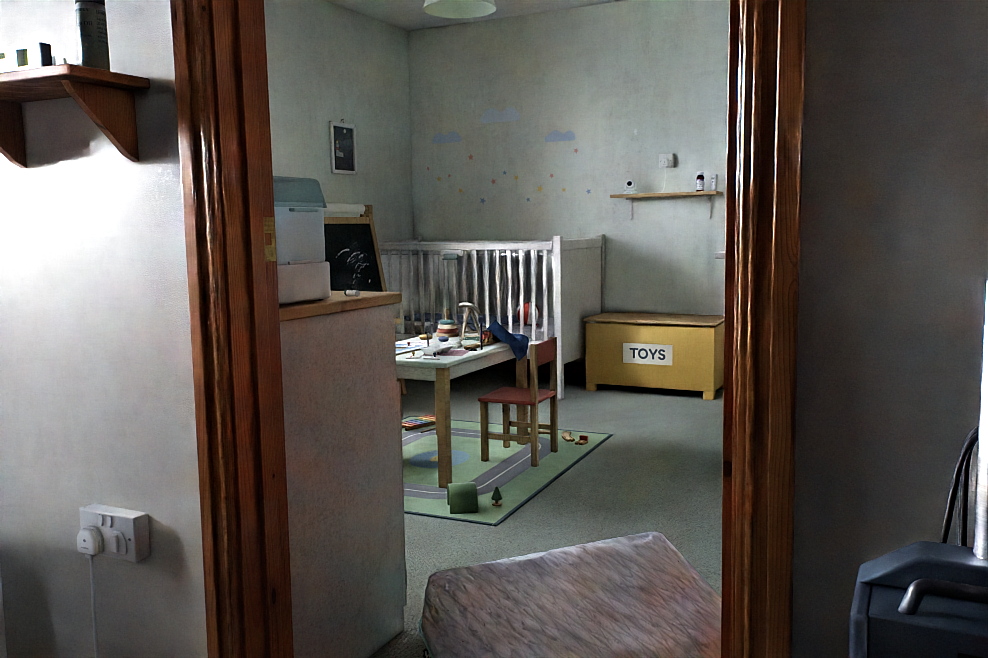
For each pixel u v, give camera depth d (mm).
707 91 5172
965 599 748
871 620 770
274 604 1576
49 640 1779
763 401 1063
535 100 5677
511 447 3904
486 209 5928
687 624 1781
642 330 5026
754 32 1020
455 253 5176
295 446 1766
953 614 768
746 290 1057
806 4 994
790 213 1018
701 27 5148
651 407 4725
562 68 5569
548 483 3350
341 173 5399
